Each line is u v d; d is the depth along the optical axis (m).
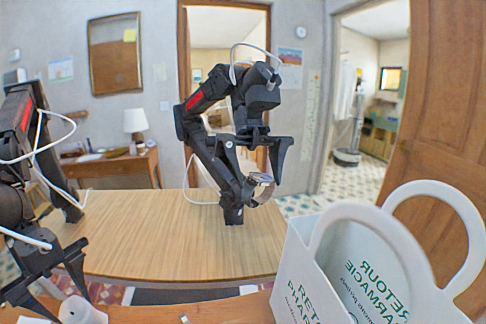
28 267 0.091
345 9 1.202
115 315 0.238
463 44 0.341
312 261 0.155
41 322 0.163
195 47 5.087
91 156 1.245
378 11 1.835
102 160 1.176
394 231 0.072
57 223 0.408
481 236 0.062
